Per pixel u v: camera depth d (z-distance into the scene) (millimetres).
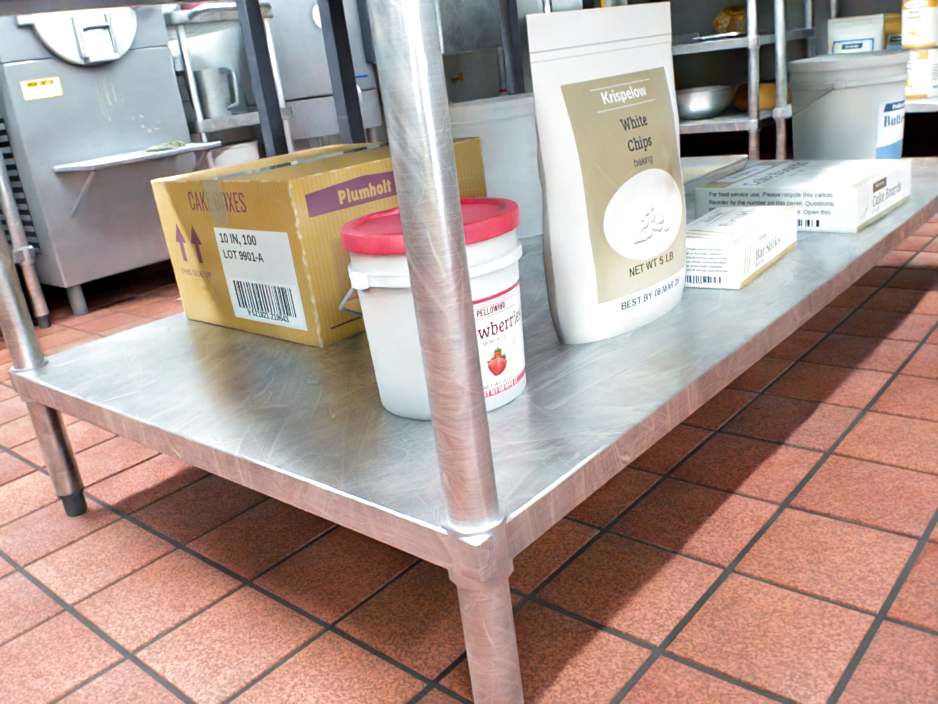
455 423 567
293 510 1166
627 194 921
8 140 2328
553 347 955
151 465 1381
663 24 985
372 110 3304
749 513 1008
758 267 1117
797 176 1392
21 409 1745
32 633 967
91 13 2311
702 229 1159
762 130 3959
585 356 912
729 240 1077
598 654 809
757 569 903
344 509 688
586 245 911
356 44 3187
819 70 1560
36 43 2252
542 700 762
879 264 1911
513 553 619
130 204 2521
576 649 820
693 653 793
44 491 1340
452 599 922
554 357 923
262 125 1901
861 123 1563
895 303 1647
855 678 733
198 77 2821
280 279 1080
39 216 2363
